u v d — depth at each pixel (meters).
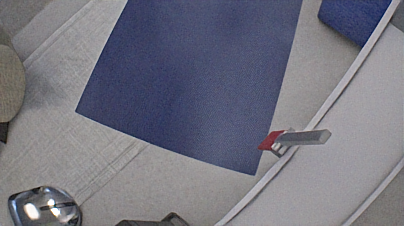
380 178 0.215
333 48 0.375
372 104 0.229
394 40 0.226
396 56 0.225
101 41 0.390
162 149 0.323
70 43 0.390
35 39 0.395
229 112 0.341
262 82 0.357
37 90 0.357
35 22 0.408
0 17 1.299
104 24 0.402
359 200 0.214
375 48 0.232
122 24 0.400
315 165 0.234
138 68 0.369
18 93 0.336
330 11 0.364
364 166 0.222
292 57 0.372
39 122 0.335
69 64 0.375
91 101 0.349
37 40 0.394
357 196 0.216
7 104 0.318
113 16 0.408
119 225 0.146
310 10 0.403
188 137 0.328
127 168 0.312
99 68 0.370
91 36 0.394
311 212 0.221
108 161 0.315
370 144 0.224
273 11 0.402
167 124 0.335
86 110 0.343
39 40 0.394
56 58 0.379
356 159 0.225
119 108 0.345
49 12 0.416
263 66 0.367
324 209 0.220
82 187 0.297
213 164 0.313
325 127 0.239
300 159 0.239
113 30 0.396
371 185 0.215
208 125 0.335
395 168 0.207
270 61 0.369
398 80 0.223
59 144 0.323
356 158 0.226
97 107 0.345
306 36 0.385
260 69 0.365
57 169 0.306
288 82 0.357
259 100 0.347
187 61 0.372
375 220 0.263
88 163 0.313
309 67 0.365
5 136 0.315
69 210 0.268
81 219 0.272
